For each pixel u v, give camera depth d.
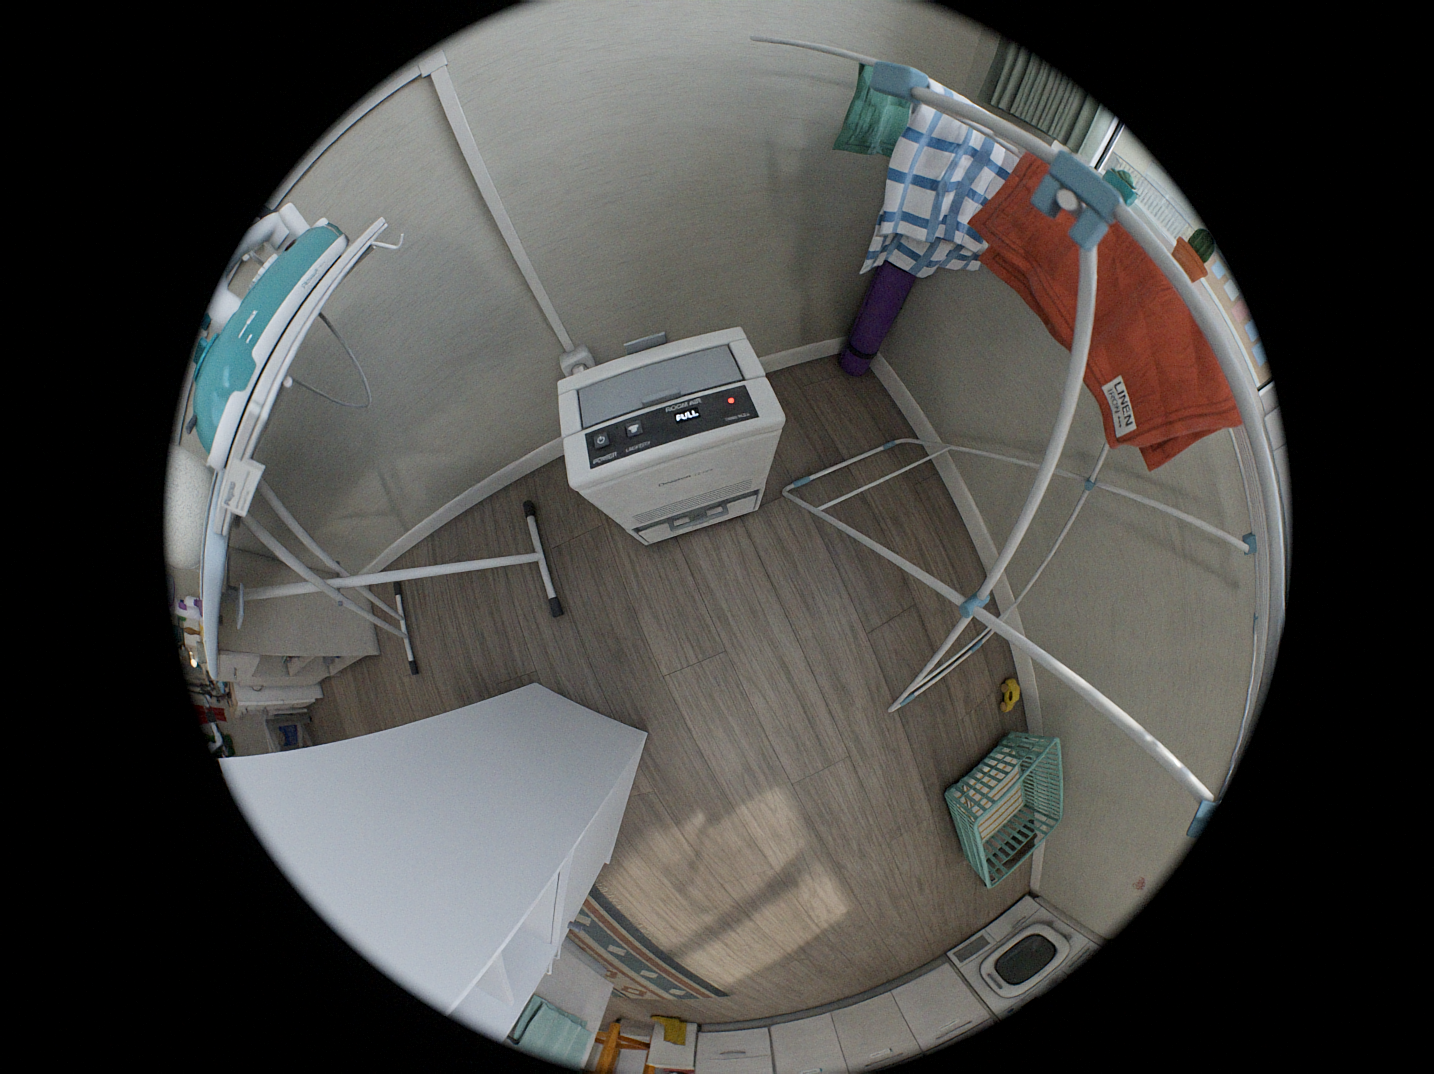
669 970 0.449
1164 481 0.219
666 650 0.853
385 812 0.121
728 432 0.446
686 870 0.664
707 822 0.721
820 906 0.600
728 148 0.304
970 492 0.878
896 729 0.789
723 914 0.598
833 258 0.646
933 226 0.238
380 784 0.153
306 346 0.159
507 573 0.896
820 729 0.798
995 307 0.490
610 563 0.908
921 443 0.910
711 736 0.795
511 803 0.292
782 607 0.882
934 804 0.706
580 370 0.648
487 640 0.842
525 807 0.300
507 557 0.796
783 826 0.715
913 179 0.180
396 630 0.706
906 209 0.227
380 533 0.736
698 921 0.583
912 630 0.862
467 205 0.214
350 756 0.145
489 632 0.849
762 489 0.743
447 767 0.280
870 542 0.541
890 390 1.040
